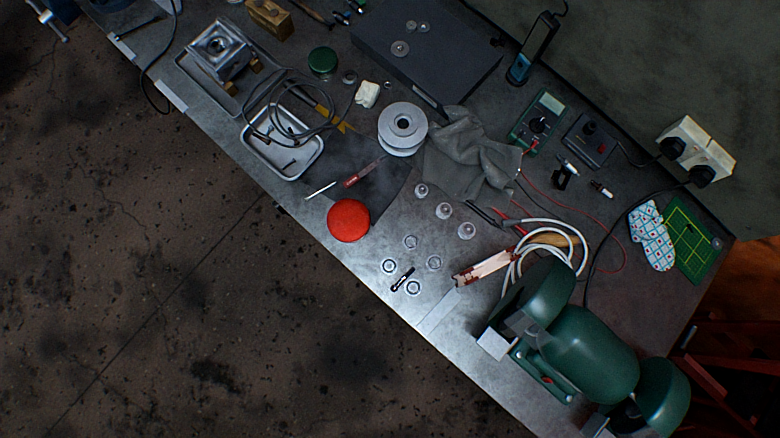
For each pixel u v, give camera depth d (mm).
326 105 994
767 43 566
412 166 969
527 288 752
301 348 1735
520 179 970
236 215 1844
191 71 1003
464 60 975
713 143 779
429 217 945
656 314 912
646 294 922
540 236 920
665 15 666
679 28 664
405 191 956
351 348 1742
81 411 1638
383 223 940
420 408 1697
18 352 1678
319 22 1043
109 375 1677
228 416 1665
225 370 1705
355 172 961
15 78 1962
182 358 1708
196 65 1006
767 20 542
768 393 1296
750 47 590
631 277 929
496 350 771
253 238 1825
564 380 807
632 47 774
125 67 1985
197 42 906
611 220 956
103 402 1651
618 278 928
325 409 1686
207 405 1671
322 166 962
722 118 729
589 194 968
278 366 1716
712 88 700
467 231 917
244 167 958
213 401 1675
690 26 645
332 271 1806
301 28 1038
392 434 1672
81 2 981
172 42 1023
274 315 1760
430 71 966
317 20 1044
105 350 1699
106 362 1688
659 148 838
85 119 1921
